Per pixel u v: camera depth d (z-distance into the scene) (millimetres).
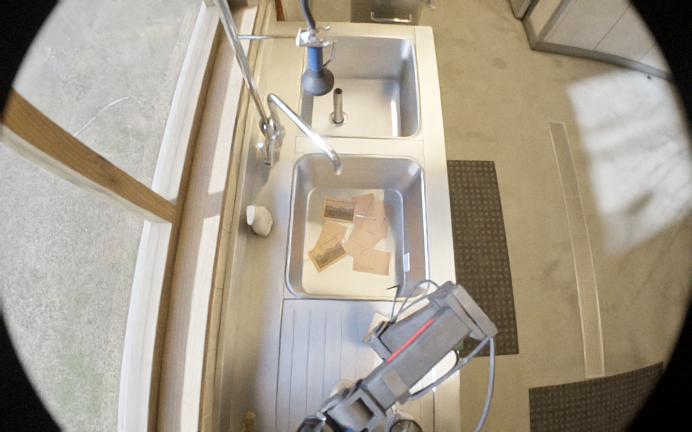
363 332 863
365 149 1023
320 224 1212
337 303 884
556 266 1801
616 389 1577
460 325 470
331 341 854
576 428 1520
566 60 2287
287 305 880
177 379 596
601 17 1902
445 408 800
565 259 1815
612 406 1548
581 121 2115
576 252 1826
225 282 802
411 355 463
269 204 961
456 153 2009
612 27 1961
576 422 1530
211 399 714
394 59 1275
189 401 585
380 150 1023
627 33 1973
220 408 715
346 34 1169
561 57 2294
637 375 1596
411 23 1678
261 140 1026
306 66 1148
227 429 756
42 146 325
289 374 827
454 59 2242
